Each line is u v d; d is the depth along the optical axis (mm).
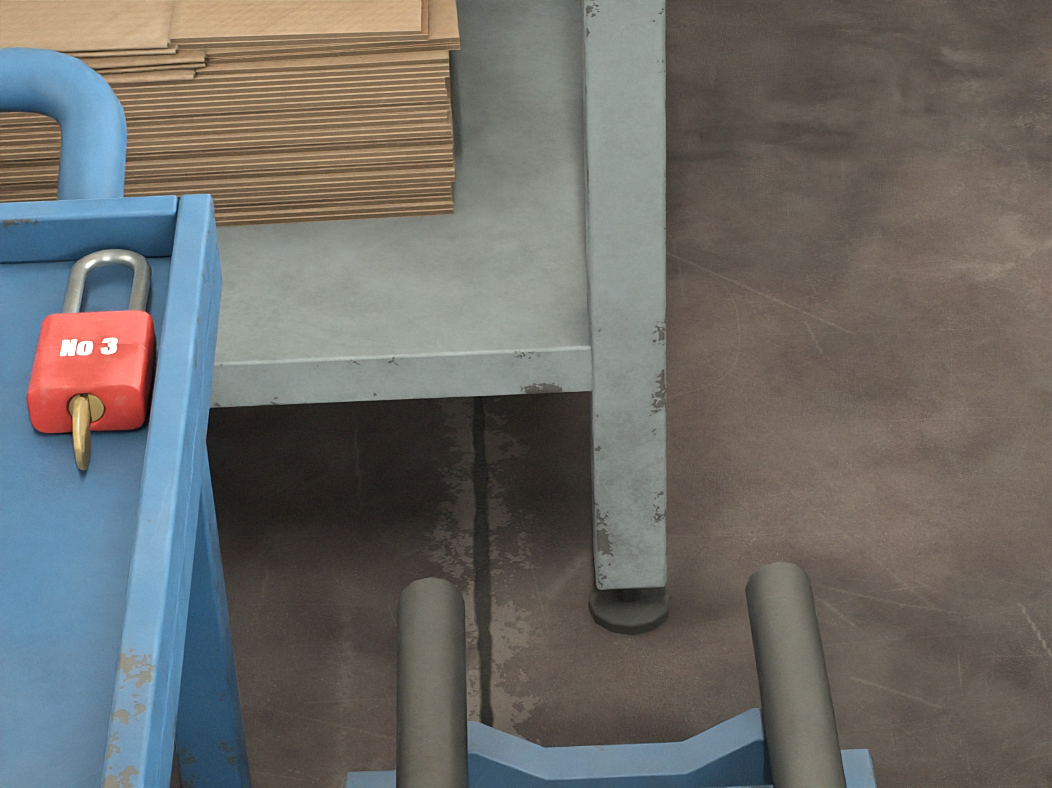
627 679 1511
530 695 1503
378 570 1593
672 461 1667
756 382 1729
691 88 2028
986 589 1562
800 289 1811
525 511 1633
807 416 1699
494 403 1721
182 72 1470
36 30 1480
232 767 1083
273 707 1502
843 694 1495
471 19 1714
